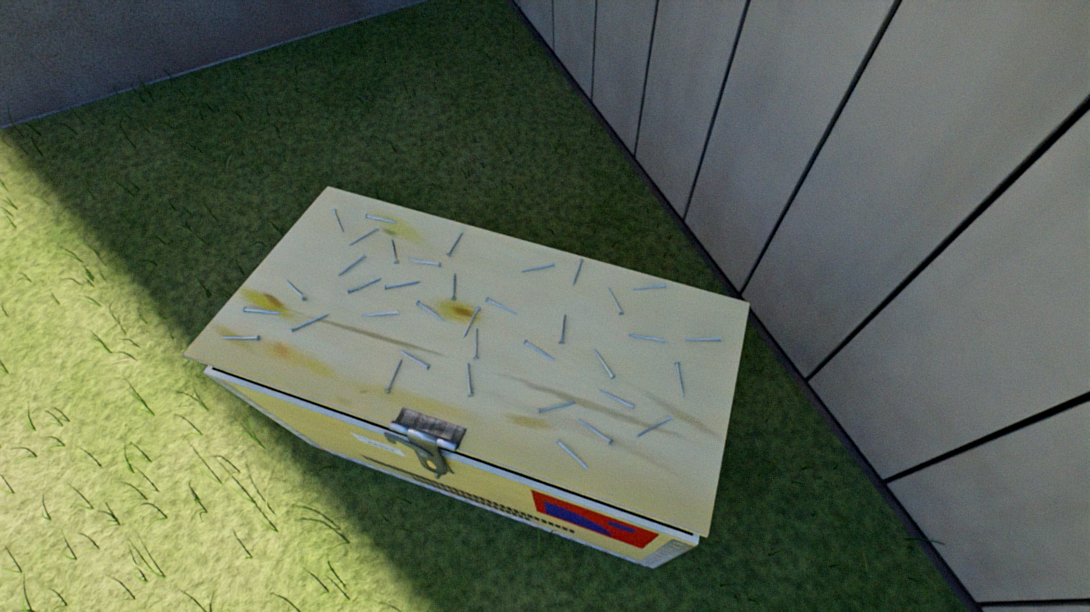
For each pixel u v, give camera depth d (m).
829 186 0.740
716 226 1.039
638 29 1.003
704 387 0.625
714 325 0.674
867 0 0.584
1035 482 0.639
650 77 1.033
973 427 0.688
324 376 0.617
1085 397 0.559
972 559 0.785
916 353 0.722
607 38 1.120
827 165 0.728
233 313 0.661
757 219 0.915
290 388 0.607
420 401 0.604
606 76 1.192
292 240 0.730
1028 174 0.511
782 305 0.951
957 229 0.609
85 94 1.357
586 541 0.849
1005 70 0.493
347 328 0.654
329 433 0.759
